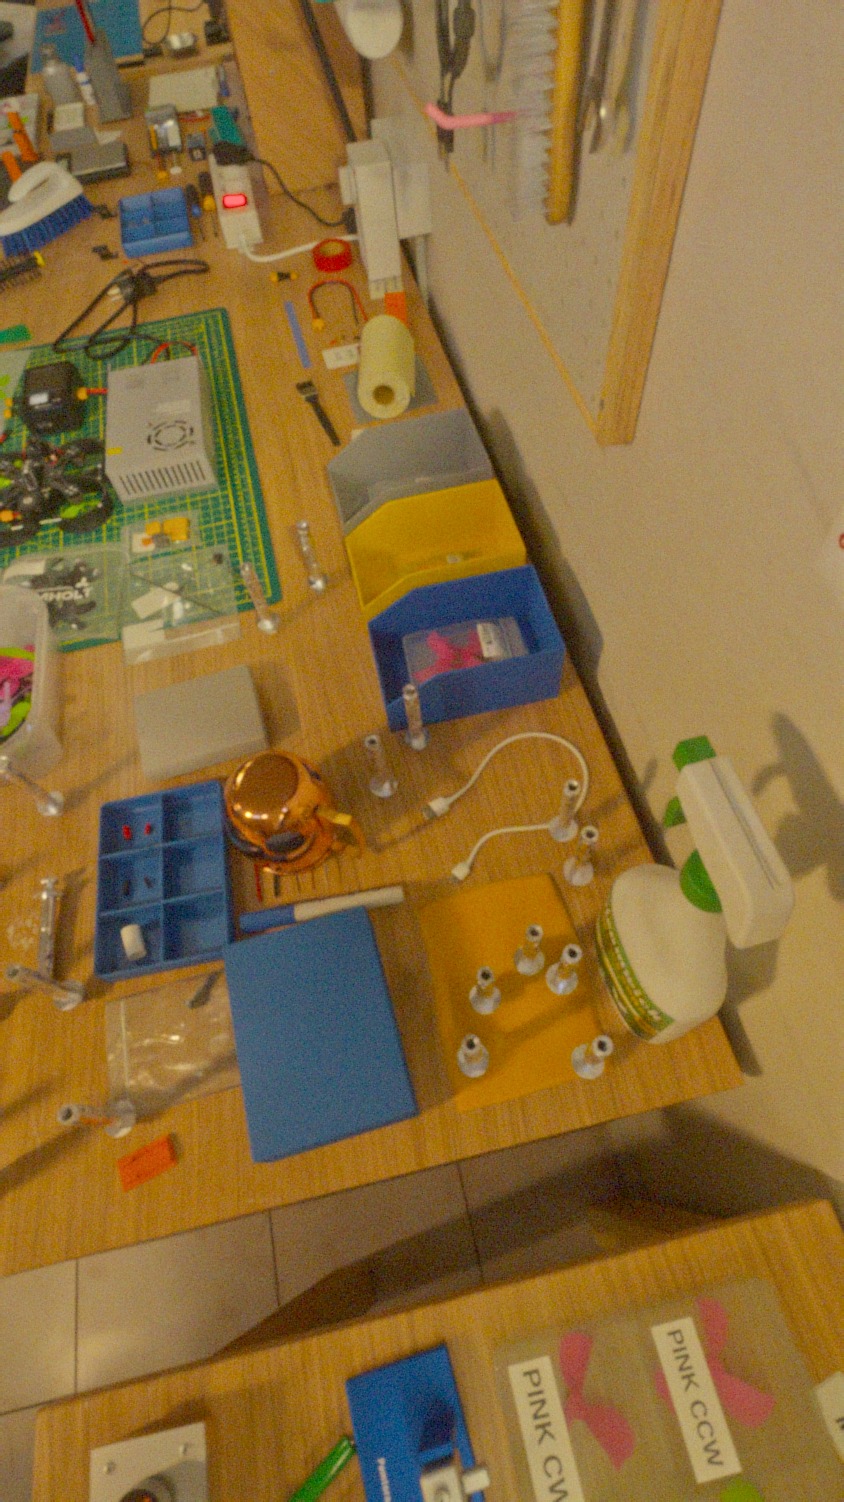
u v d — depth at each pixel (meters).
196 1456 0.376
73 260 1.169
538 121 0.416
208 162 1.306
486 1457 0.389
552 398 0.653
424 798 0.651
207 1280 1.106
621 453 0.532
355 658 0.734
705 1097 0.682
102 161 1.294
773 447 0.353
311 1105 0.489
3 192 1.291
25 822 0.669
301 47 1.078
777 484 0.357
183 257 1.148
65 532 0.851
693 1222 0.645
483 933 0.587
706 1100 0.681
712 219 0.359
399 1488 0.377
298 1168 0.515
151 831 0.651
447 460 0.850
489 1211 1.123
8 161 1.220
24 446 0.876
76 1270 1.125
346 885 0.616
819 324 0.303
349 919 0.550
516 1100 0.526
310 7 0.936
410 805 0.649
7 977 0.504
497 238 0.625
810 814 0.395
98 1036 0.570
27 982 0.519
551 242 0.508
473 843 0.627
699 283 0.383
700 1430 0.355
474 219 0.765
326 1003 0.521
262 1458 0.395
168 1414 0.407
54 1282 1.119
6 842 0.660
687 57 0.329
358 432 0.904
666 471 0.469
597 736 0.669
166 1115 0.539
